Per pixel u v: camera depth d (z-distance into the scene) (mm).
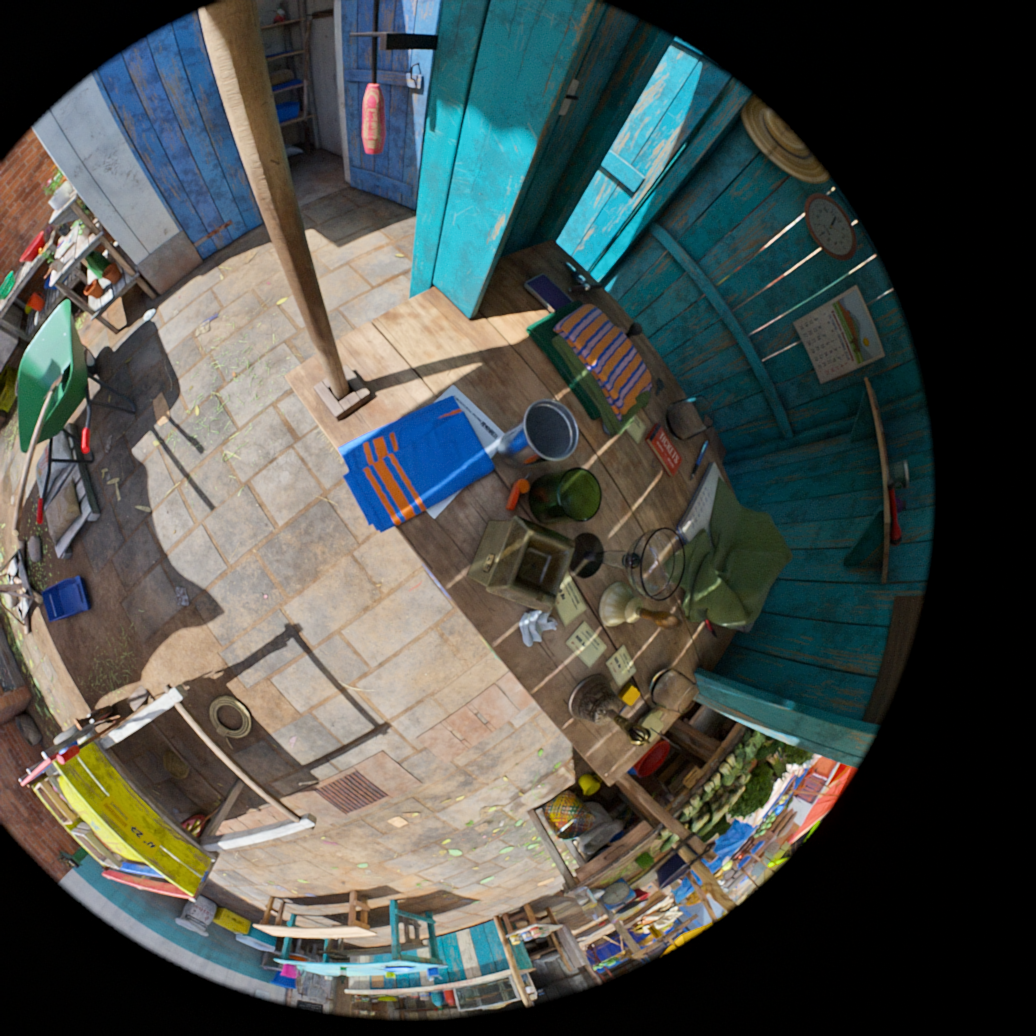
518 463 429
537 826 1053
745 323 653
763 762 532
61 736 576
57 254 688
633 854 516
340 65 572
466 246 361
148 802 551
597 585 464
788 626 340
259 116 64
